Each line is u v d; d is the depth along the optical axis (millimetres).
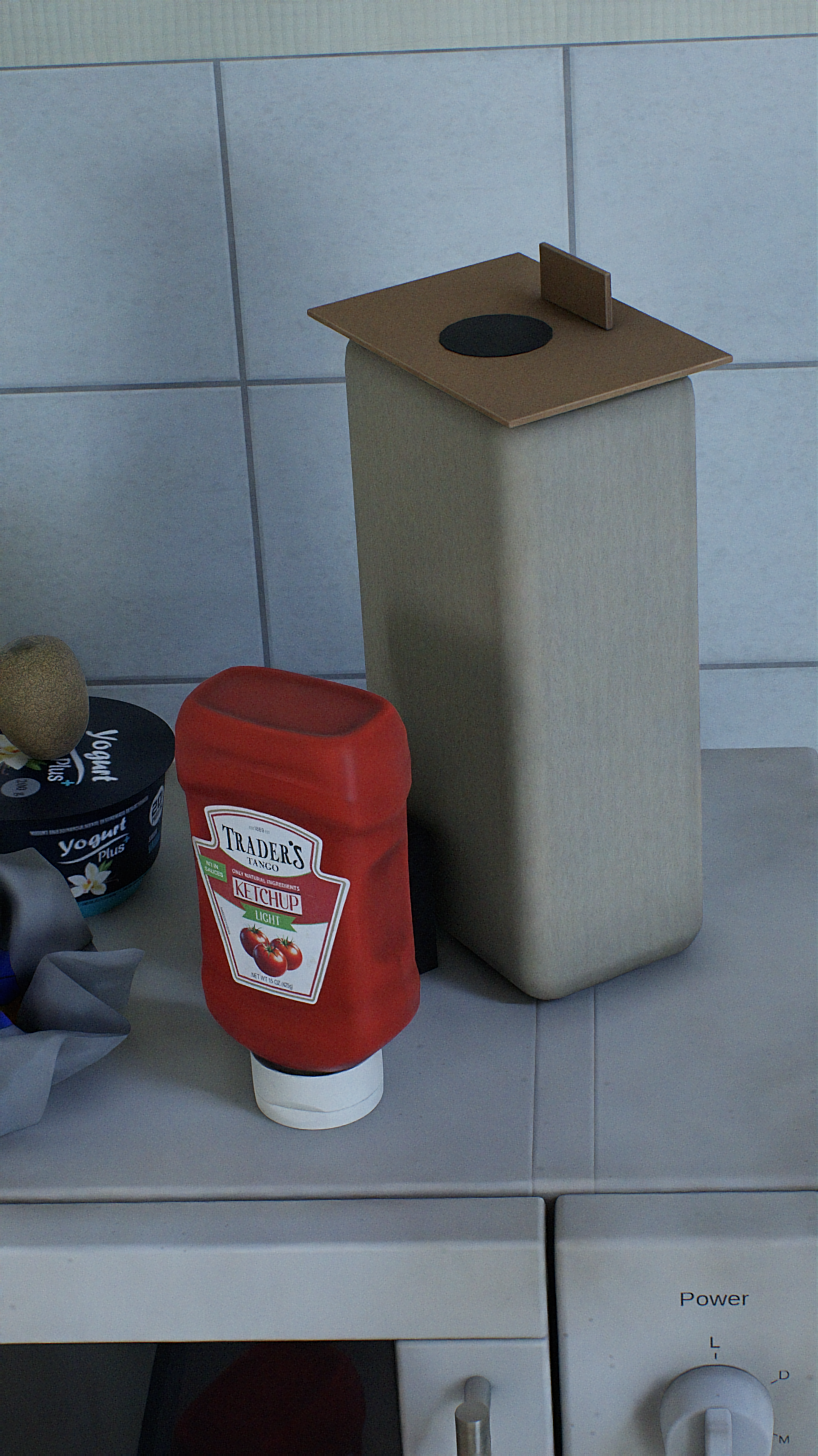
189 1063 1261
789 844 1378
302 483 1518
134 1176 1198
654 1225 1157
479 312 1235
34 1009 1252
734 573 1527
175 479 1521
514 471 1166
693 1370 1173
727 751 1451
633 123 1428
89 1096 1245
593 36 1411
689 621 1230
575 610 1198
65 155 1450
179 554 1539
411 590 1253
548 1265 1188
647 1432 1189
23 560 1546
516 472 1166
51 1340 1186
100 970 1248
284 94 1431
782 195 1439
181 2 1414
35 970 1267
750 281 1459
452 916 1305
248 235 1463
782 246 1451
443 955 1318
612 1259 1154
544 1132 1207
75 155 1450
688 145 1431
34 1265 1170
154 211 1460
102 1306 1177
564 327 1216
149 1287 1171
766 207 1442
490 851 1260
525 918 1256
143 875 1364
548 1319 1174
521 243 1457
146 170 1451
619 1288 1159
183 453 1515
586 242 1455
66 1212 1185
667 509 1202
